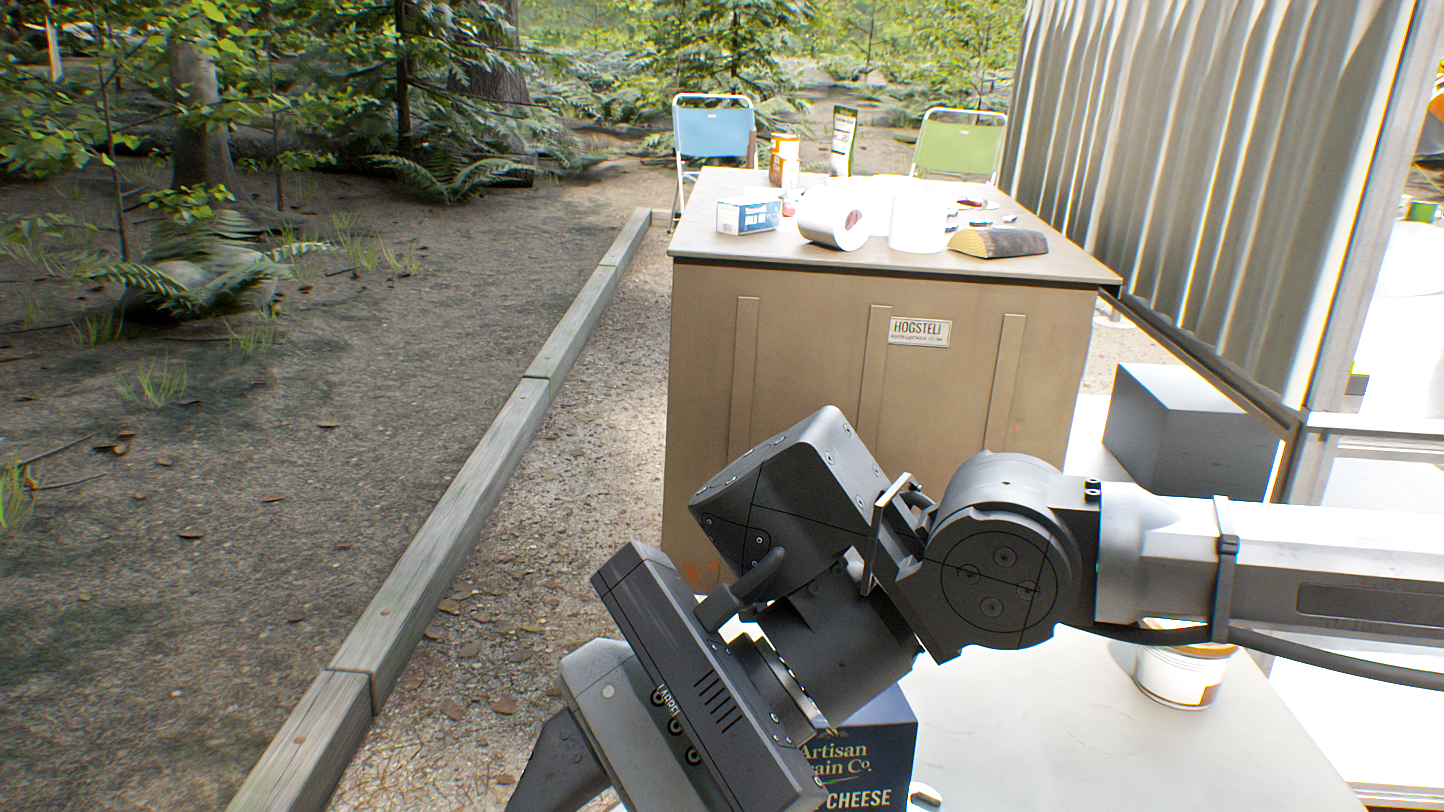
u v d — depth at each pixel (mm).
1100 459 2913
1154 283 1975
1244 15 1698
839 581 432
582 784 447
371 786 1884
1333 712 1854
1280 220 1556
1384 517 380
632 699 451
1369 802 1715
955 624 402
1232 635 370
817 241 1935
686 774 429
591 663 466
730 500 425
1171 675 971
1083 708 975
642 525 2901
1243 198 1679
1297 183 1507
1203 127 1824
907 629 435
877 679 434
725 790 372
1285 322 1522
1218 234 1736
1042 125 2814
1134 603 385
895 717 610
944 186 2769
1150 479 2678
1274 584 367
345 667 2038
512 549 2733
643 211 6866
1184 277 1870
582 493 3073
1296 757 924
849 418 1950
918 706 964
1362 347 1802
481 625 2391
